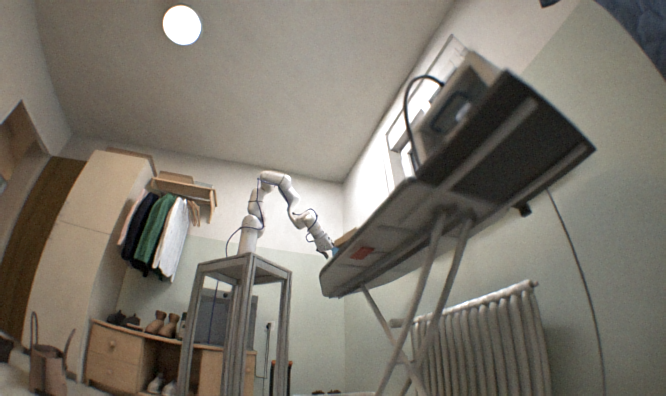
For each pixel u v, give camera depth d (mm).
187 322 1021
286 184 1456
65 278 1102
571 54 580
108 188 1562
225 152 2548
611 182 471
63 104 1650
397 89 1953
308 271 2321
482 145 433
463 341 900
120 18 1172
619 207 440
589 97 535
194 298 1081
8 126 1517
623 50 375
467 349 767
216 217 2271
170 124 2155
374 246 839
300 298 2154
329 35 1563
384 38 1577
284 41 1587
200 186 2058
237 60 1684
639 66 333
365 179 2347
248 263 1011
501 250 841
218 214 2294
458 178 507
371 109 2137
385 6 1372
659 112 299
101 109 1846
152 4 1168
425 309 1190
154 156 2338
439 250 889
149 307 1628
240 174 2624
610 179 474
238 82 1854
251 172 2689
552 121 371
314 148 2549
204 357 1312
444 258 1147
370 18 1451
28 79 1015
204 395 1179
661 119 296
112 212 1492
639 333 297
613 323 384
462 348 801
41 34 910
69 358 860
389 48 1644
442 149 456
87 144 2053
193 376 1484
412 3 1340
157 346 1445
